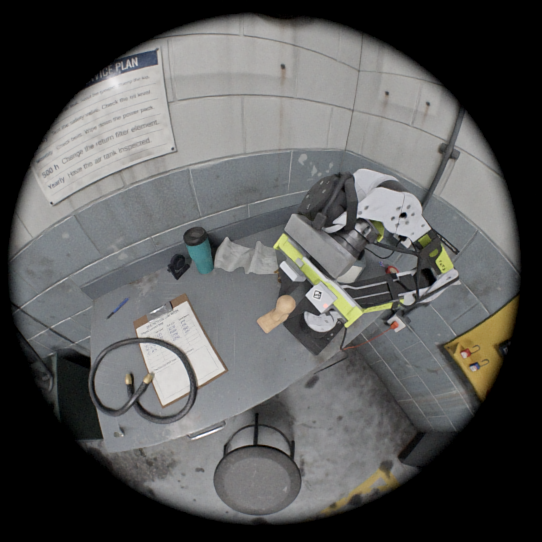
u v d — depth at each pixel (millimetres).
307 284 623
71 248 390
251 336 497
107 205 400
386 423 820
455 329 487
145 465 591
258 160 575
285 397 1030
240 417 934
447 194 398
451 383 499
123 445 242
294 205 816
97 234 431
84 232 396
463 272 424
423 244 190
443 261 200
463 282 433
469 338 410
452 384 492
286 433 862
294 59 327
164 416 328
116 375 377
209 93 337
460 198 358
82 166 276
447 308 518
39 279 341
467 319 428
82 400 491
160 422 305
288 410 969
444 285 236
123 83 198
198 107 354
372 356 1081
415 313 688
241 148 513
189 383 394
